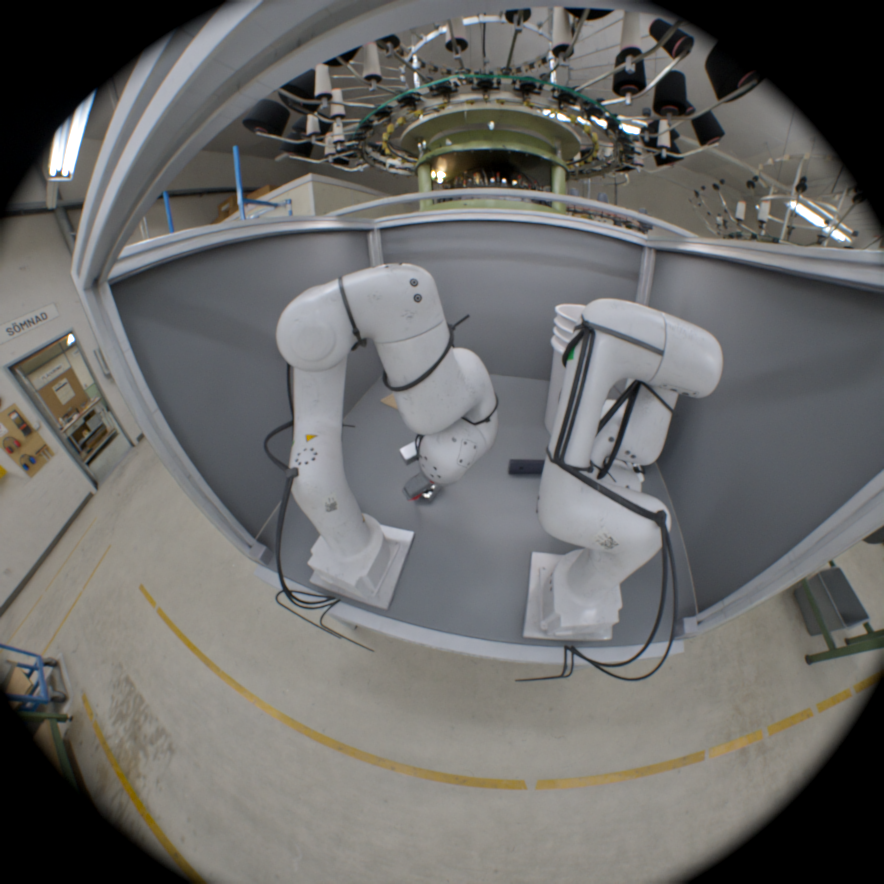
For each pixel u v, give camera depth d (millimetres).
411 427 322
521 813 326
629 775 334
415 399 285
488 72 561
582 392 214
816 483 115
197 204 1989
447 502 627
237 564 1226
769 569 162
